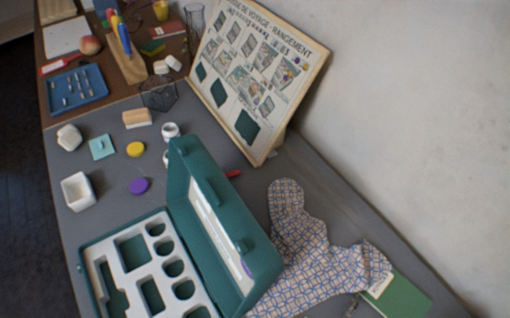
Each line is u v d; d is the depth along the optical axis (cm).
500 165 36.3
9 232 132.0
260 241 34.5
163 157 67.0
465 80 36.2
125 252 55.0
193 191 54.2
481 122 36.6
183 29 112.8
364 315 48.9
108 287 50.4
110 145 72.6
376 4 43.2
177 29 112.8
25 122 184.0
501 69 31.4
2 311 106.5
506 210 37.7
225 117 78.2
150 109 82.8
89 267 49.8
